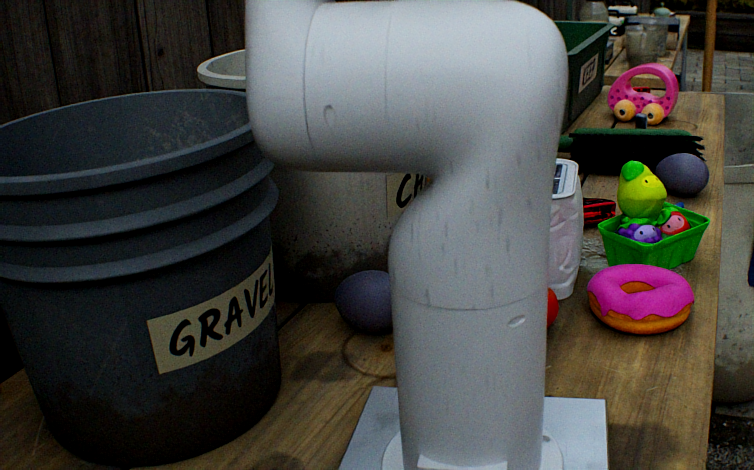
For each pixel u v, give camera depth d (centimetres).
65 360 49.5
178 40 93.4
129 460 53.3
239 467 54.0
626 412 58.1
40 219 44.2
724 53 656.1
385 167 40.0
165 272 48.3
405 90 36.3
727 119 226.0
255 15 37.1
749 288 168.0
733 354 173.6
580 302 75.3
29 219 44.3
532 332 42.8
